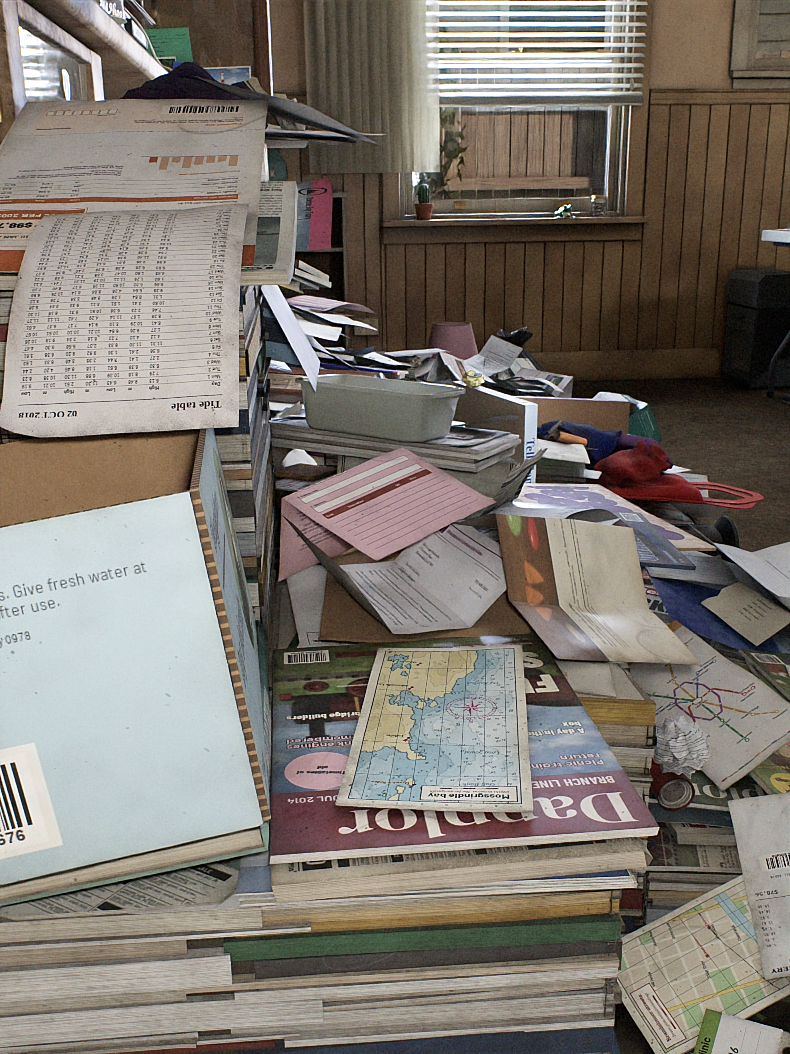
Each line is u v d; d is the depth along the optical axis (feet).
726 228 16.922
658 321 17.283
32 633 1.543
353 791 1.965
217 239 2.332
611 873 1.841
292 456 4.542
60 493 2.459
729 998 2.581
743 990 2.586
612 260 16.919
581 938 1.901
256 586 2.621
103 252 2.306
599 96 15.947
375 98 15.494
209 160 2.702
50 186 2.582
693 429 13.733
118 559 1.536
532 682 2.448
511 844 1.838
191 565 1.555
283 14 15.464
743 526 9.699
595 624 2.755
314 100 15.452
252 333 2.768
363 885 1.790
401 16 15.112
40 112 2.934
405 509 2.958
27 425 2.116
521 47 16.055
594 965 1.918
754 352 16.230
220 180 2.607
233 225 2.370
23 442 2.418
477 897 1.869
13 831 1.614
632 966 2.745
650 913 3.020
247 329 2.713
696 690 3.542
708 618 4.172
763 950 2.652
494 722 2.224
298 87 15.780
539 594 2.758
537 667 2.528
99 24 3.893
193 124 2.866
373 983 1.895
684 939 2.761
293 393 5.292
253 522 2.572
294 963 1.875
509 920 1.896
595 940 1.905
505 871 1.821
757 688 3.413
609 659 2.600
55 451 2.434
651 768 3.104
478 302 16.937
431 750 2.125
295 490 4.027
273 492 3.798
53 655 1.556
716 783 3.195
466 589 2.894
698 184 16.676
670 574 4.389
